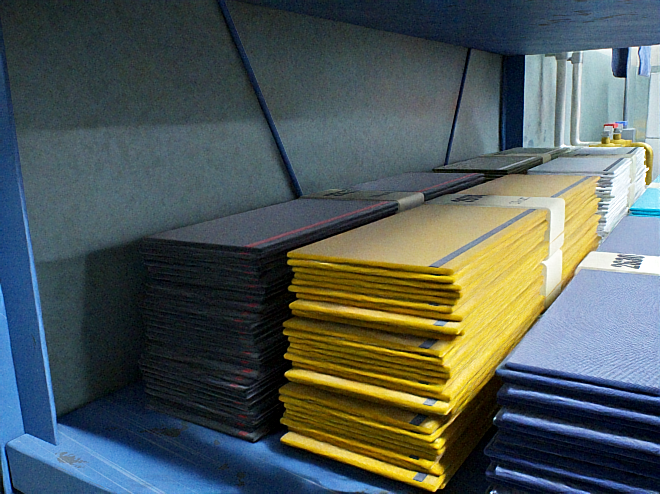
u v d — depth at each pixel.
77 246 0.396
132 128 0.426
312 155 0.616
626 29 0.766
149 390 0.386
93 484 0.313
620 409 0.238
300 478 0.310
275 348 0.348
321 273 0.305
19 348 0.350
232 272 0.339
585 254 0.537
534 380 0.254
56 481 0.332
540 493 0.263
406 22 0.642
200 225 0.403
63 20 0.375
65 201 0.386
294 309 0.314
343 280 0.301
